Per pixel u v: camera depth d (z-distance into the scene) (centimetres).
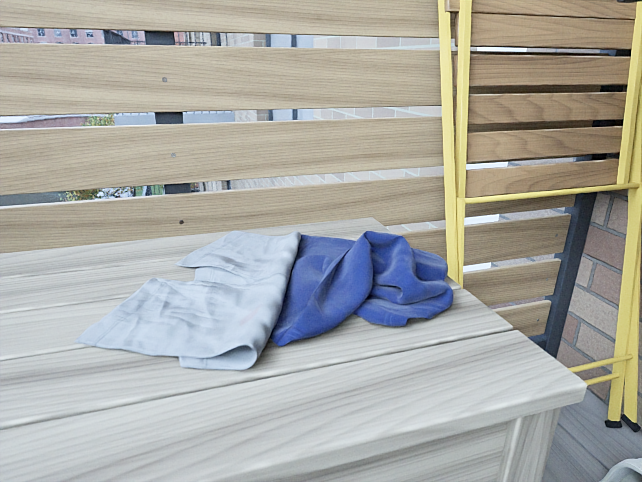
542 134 75.0
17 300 47.0
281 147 71.9
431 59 74.2
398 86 74.1
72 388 34.5
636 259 82.0
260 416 31.9
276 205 75.2
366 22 68.9
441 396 33.9
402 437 31.0
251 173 72.0
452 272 71.7
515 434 37.0
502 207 89.9
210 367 36.5
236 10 62.9
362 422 31.4
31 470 27.6
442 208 85.6
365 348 39.6
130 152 65.4
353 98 72.6
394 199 81.7
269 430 30.7
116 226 68.6
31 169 62.4
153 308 45.0
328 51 68.7
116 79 61.5
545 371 36.8
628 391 87.0
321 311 41.6
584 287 100.5
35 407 32.6
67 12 57.2
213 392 34.2
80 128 62.4
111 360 37.7
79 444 29.4
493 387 34.9
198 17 61.8
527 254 96.6
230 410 32.4
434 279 49.6
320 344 40.1
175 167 68.1
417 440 31.6
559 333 107.2
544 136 75.2
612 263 93.2
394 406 32.9
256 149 70.8
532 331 106.1
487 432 37.0
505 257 95.0
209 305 45.1
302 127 71.8
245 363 36.8
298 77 68.8
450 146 68.5
